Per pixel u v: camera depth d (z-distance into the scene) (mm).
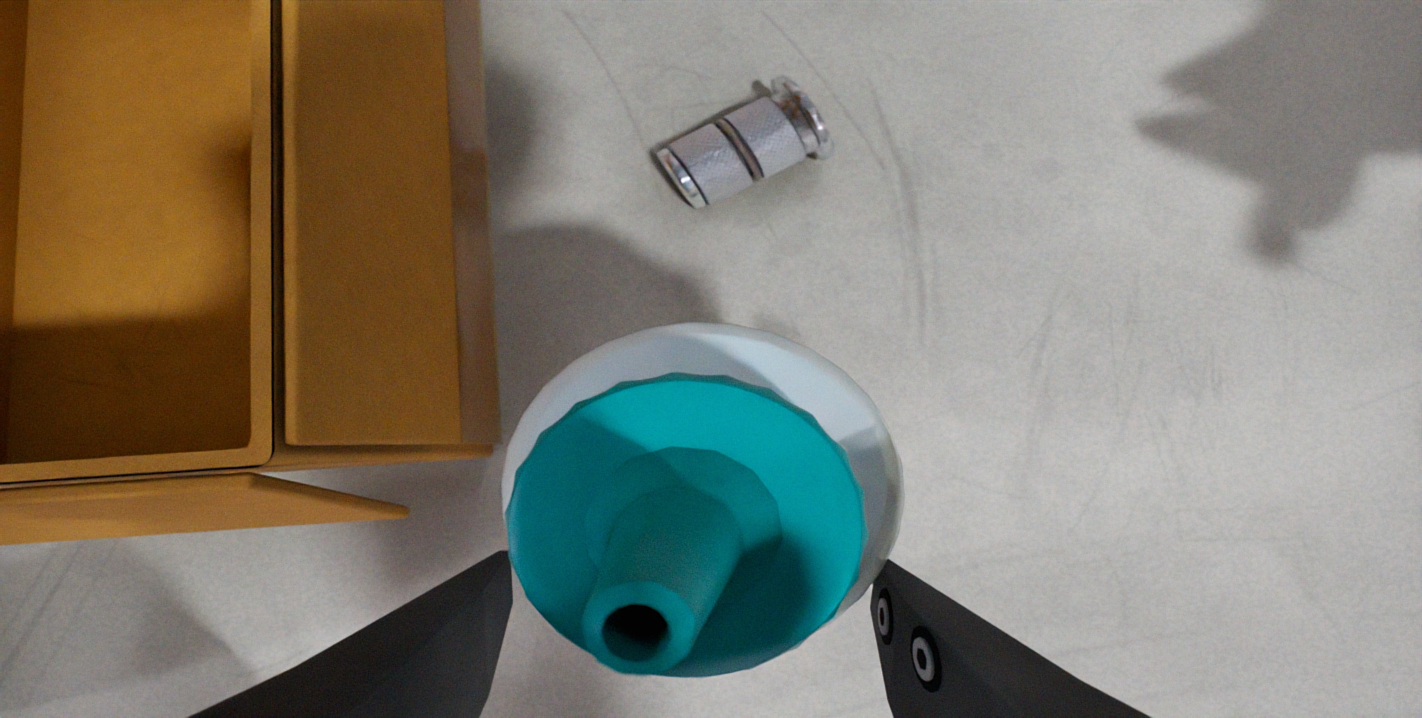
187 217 301
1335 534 290
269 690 79
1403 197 309
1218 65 317
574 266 303
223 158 305
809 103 274
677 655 54
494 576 110
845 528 87
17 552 285
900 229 306
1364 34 320
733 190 291
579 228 305
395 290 180
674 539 64
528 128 311
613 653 54
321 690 79
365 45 179
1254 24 320
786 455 88
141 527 193
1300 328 301
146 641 281
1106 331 300
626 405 89
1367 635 284
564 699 279
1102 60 317
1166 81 316
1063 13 320
